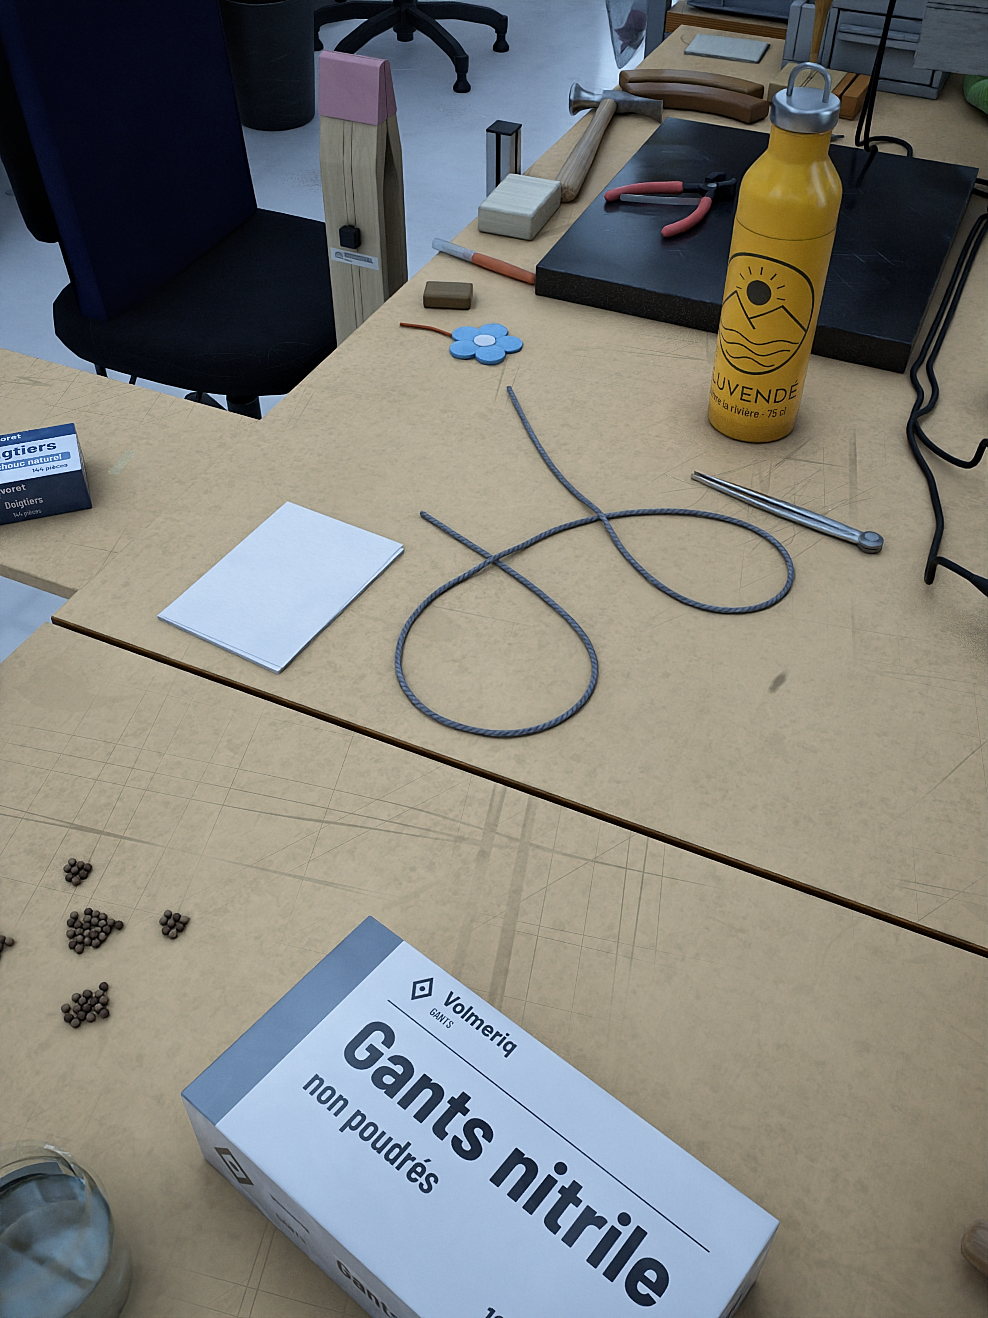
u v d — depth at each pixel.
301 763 0.760
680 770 0.757
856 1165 0.583
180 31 1.663
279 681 0.811
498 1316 0.475
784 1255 0.553
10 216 3.011
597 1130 0.527
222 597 0.865
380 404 1.047
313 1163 0.517
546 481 0.969
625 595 0.873
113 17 1.548
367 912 0.683
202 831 0.723
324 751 0.767
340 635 0.842
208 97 1.754
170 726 0.782
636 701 0.799
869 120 1.286
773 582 0.883
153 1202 0.570
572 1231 0.498
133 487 1.041
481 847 0.715
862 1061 0.620
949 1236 0.560
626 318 1.152
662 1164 0.517
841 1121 0.598
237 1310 0.537
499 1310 0.476
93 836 0.720
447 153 3.288
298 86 3.330
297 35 3.237
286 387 1.678
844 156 1.344
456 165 3.233
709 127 1.401
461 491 0.959
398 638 0.840
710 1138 0.592
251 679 0.812
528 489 0.961
